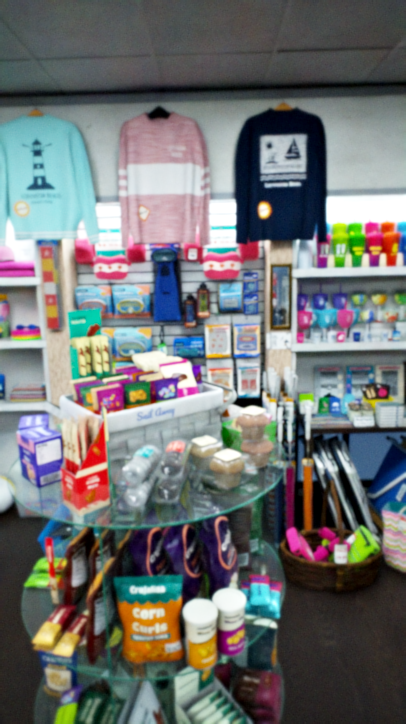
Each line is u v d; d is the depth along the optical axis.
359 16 2.141
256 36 2.297
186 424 1.379
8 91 2.940
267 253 3.263
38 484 1.251
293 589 2.753
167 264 3.248
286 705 2.038
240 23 2.167
